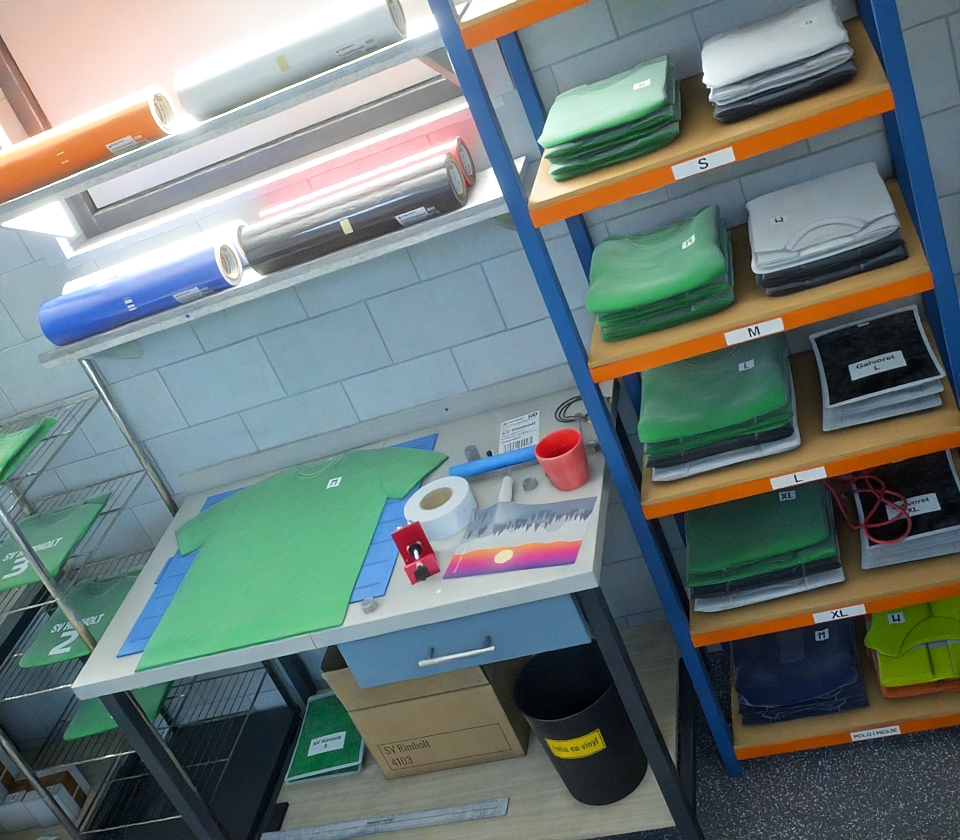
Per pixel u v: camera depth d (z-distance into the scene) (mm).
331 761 3158
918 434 2305
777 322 2223
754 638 2981
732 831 2744
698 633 2653
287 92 2329
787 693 2795
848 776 2741
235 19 2674
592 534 2323
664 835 2812
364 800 3054
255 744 3527
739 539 2645
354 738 3196
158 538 3373
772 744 2792
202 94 2444
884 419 2390
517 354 2867
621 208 2628
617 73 2474
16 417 3225
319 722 3306
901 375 2356
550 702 2807
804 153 2498
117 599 3137
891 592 2508
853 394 2374
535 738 2990
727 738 2805
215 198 2799
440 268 2779
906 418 2363
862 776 2725
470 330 2853
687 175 2103
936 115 2414
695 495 2458
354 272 2822
